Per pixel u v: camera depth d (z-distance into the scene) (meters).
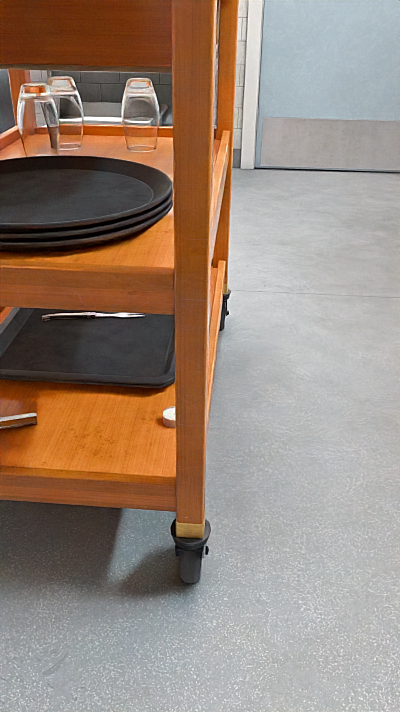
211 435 1.255
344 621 0.885
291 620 0.886
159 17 0.714
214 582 0.942
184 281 0.650
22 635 0.861
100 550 0.993
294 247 2.194
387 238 2.286
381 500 1.099
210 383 1.025
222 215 1.441
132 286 0.665
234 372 1.465
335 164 3.124
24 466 0.873
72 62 0.747
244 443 1.234
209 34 0.526
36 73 3.025
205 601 0.912
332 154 3.099
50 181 0.940
